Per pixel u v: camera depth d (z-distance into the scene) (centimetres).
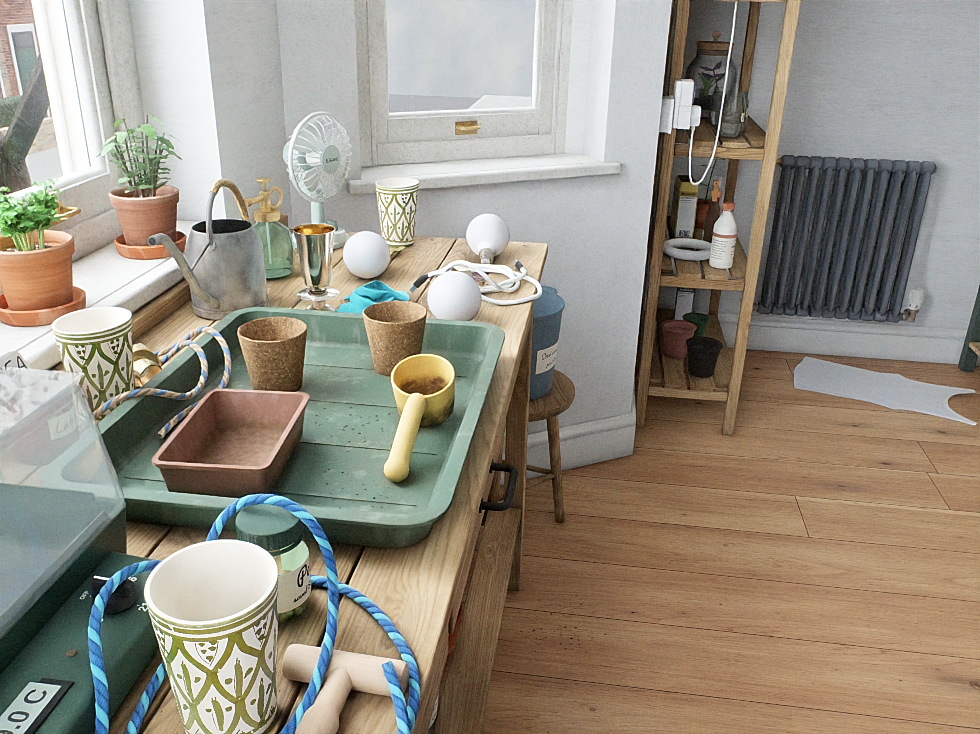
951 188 301.2
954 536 221.8
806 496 237.9
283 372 101.7
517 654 179.7
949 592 201.1
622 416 250.9
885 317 313.2
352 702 60.6
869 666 178.6
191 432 87.8
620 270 231.2
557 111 219.7
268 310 118.8
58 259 106.7
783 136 302.1
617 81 209.0
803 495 238.3
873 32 285.0
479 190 204.5
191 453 87.5
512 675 174.2
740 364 259.2
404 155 206.6
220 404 94.3
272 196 175.7
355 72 181.7
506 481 186.6
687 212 281.1
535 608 193.0
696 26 291.8
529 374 177.0
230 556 57.6
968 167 297.6
